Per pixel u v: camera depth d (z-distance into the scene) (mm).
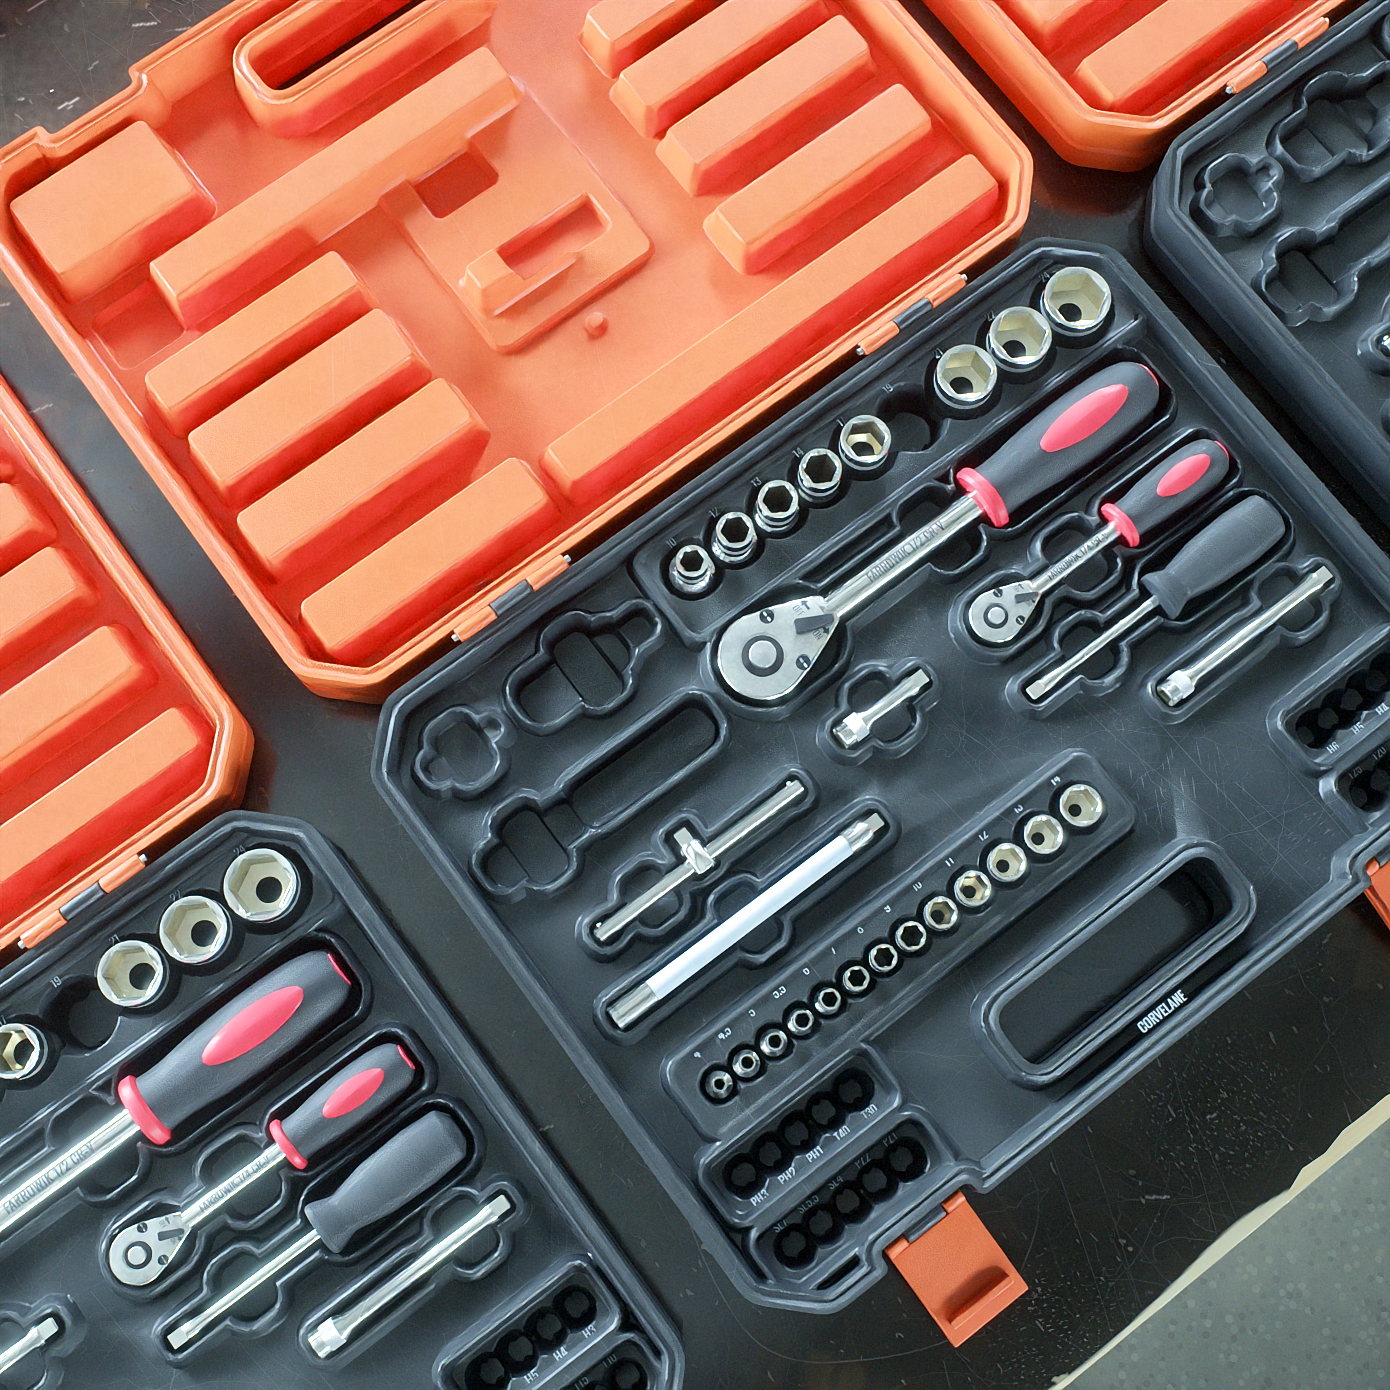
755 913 792
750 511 862
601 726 825
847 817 808
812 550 840
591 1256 769
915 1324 795
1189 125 912
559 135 904
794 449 851
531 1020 826
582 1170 810
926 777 820
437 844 800
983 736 825
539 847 821
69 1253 771
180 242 894
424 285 889
